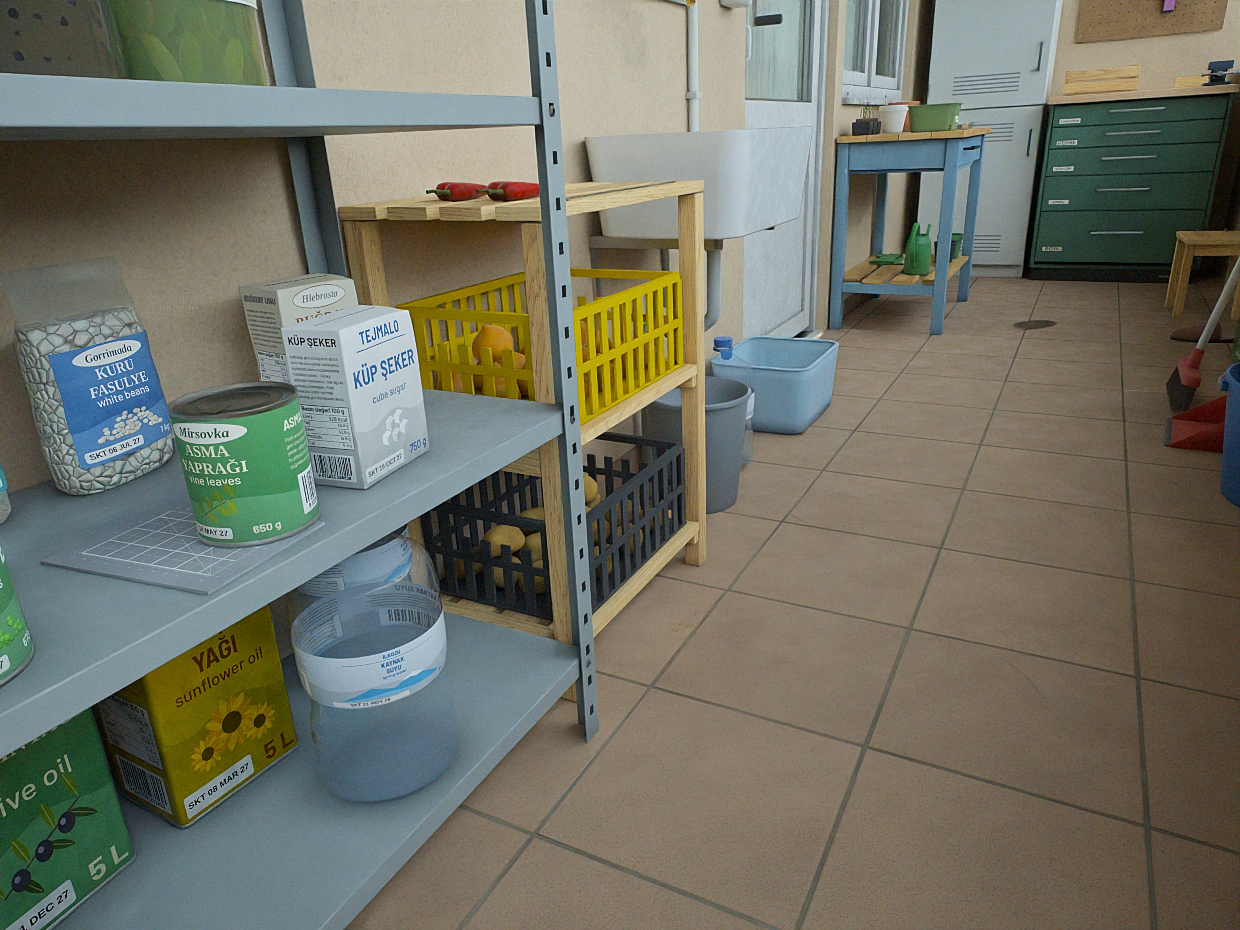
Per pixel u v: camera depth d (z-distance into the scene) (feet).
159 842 2.982
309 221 3.842
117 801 2.829
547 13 3.029
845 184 11.461
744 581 5.443
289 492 2.409
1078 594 5.139
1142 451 7.265
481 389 4.633
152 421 2.996
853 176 12.450
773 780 3.770
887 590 5.267
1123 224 14.148
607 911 3.175
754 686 4.409
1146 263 14.468
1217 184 14.749
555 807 3.678
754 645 4.760
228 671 3.078
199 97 1.936
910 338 11.456
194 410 2.339
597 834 3.522
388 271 4.372
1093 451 7.311
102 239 3.102
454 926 3.146
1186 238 11.547
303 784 3.213
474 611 4.595
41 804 2.598
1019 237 15.131
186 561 2.320
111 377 2.827
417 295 4.584
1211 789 3.641
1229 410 6.160
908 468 7.123
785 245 10.786
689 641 4.824
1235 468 6.127
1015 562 5.538
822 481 6.937
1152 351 10.275
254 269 3.671
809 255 11.618
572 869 3.361
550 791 3.764
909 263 11.884
